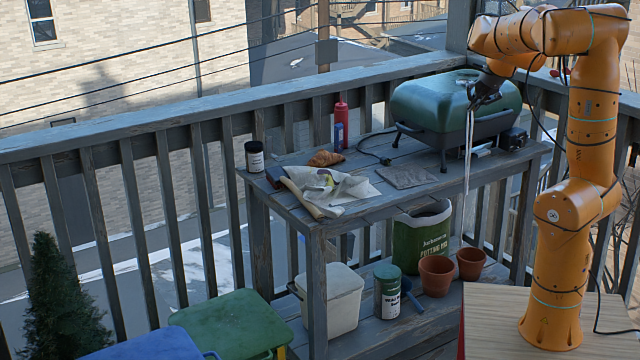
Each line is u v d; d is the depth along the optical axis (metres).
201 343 2.055
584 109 1.410
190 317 2.174
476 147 2.285
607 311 1.716
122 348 1.770
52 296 1.837
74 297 1.908
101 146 2.096
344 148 2.434
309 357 2.204
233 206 2.414
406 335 2.405
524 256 2.626
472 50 1.771
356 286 2.316
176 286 2.416
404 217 2.625
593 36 1.358
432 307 2.524
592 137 1.422
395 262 2.739
